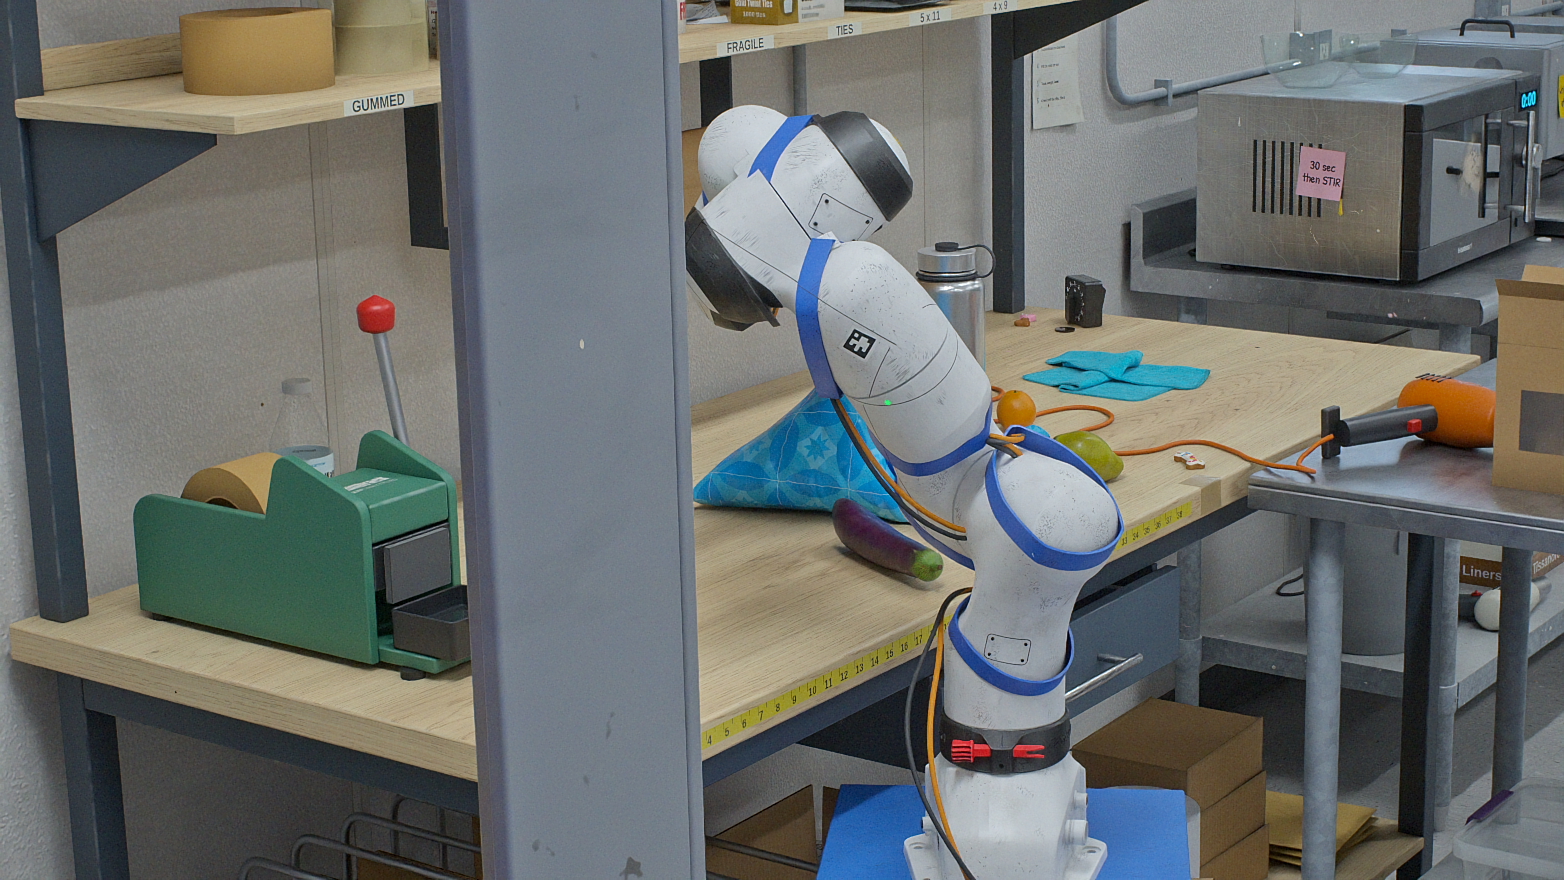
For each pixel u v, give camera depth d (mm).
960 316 3269
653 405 320
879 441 2383
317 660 2567
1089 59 4330
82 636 2656
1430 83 4385
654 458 321
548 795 313
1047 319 4056
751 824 3116
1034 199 4246
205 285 2886
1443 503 3012
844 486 2968
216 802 2991
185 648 2612
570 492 309
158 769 2916
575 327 306
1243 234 4364
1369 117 4194
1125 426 3393
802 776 3921
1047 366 3741
